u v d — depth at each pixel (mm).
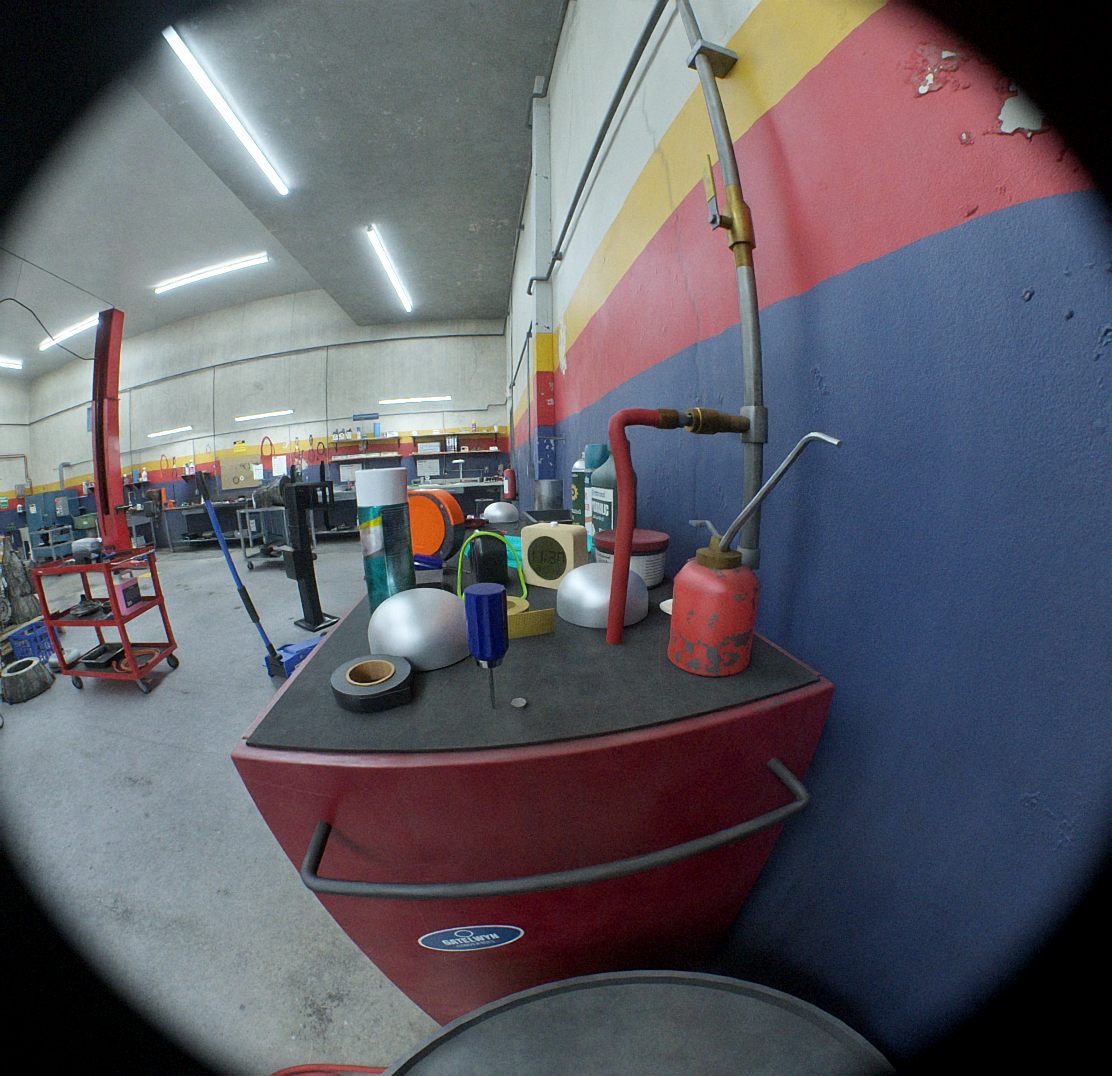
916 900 165
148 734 1144
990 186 100
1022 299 116
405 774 215
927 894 157
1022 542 149
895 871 200
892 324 232
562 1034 169
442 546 660
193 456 5590
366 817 217
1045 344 110
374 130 1734
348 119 1551
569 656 362
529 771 231
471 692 299
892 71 110
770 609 443
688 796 267
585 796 245
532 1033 169
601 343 1063
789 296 348
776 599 431
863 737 282
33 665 1030
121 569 3977
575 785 241
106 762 863
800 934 283
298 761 202
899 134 145
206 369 5325
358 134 1731
